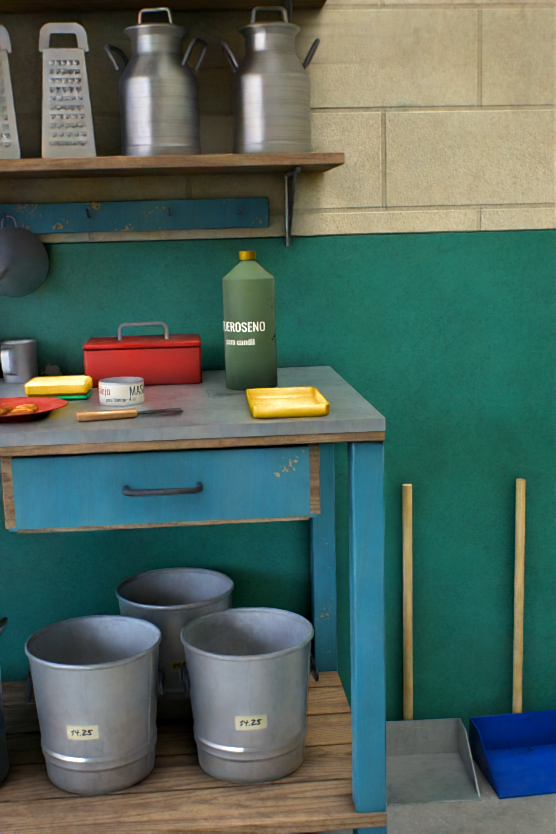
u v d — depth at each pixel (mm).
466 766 2289
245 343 1896
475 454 2298
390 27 2129
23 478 1589
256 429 1593
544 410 2295
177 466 1606
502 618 2369
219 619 1979
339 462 2275
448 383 2266
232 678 1780
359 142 2163
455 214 2205
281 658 1787
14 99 2091
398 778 2261
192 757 1928
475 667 2384
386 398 2260
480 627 2368
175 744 1979
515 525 2302
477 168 2193
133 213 2129
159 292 2180
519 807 2140
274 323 1921
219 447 1596
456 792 2198
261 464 1617
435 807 2149
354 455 1625
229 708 1796
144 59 1909
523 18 2149
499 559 2345
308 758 1913
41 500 1597
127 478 1602
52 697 1777
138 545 2268
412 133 2169
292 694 1821
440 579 2341
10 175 1974
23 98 2092
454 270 2225
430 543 2324
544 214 2221
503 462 2307
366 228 2194
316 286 2206
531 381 2281
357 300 2218
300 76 1935
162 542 2271
